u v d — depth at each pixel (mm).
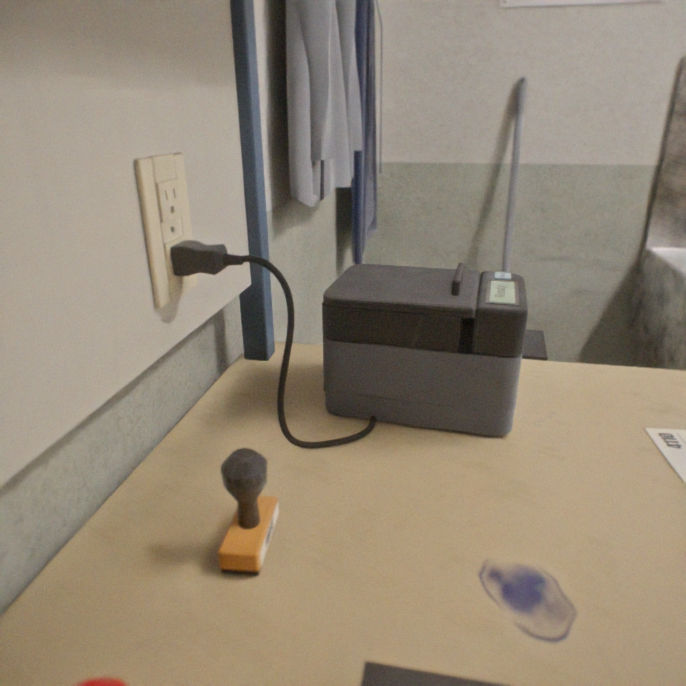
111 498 445
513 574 370
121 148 384
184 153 472
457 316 489
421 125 1632
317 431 538
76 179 341
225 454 502
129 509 433
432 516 424
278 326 935
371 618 338
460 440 522
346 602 350
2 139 284
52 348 330
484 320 483
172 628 332
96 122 356
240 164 595
